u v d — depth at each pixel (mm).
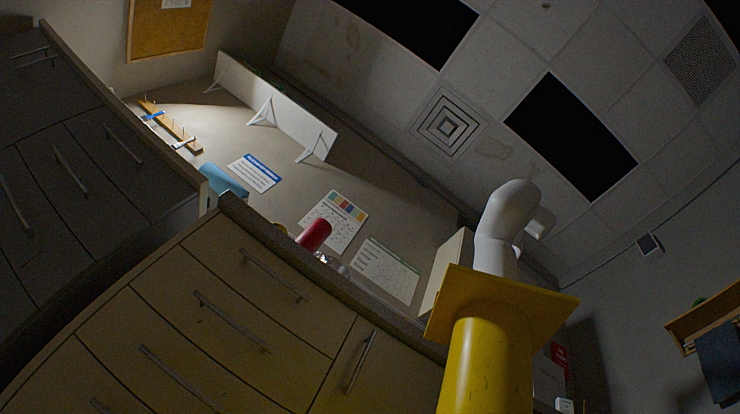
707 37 1220
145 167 610
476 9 1782
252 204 1400
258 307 563
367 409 536
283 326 569
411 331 685
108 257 456
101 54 999
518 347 352
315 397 508
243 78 1781
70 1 668
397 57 2171
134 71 1266
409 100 2339
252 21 1884
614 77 1681
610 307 1955
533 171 2297
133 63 1225
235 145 1592
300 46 2365
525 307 406
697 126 1563
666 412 1059
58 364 275
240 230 656
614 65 1638
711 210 1486
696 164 1699
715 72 1307
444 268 1633
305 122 1817
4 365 225
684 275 1480
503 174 2408
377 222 1836
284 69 2537
